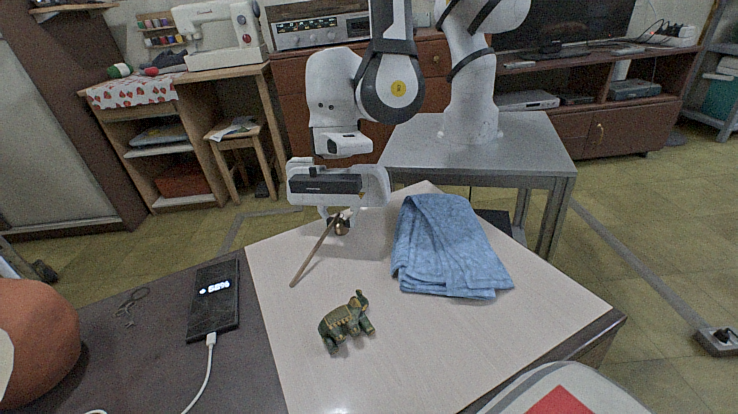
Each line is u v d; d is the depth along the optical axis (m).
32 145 1.571
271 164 1.933
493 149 0.873
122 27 1.825
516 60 1.735
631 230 1.411
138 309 0.539
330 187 0.539
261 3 1.786
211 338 0.466
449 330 0.441
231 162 2.138
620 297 1.139
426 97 1.626
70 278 1.552
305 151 1.761
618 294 1.150
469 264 0.486
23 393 0.398
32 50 1.381
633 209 1.526
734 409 0.830
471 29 0.777
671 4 1.858
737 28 1.871
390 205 0.709
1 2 1.281
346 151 0.516
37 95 1.446
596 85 1.731
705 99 2.056
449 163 0.834
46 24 1.457
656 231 1.389
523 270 0.515
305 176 0.560
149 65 1.662
